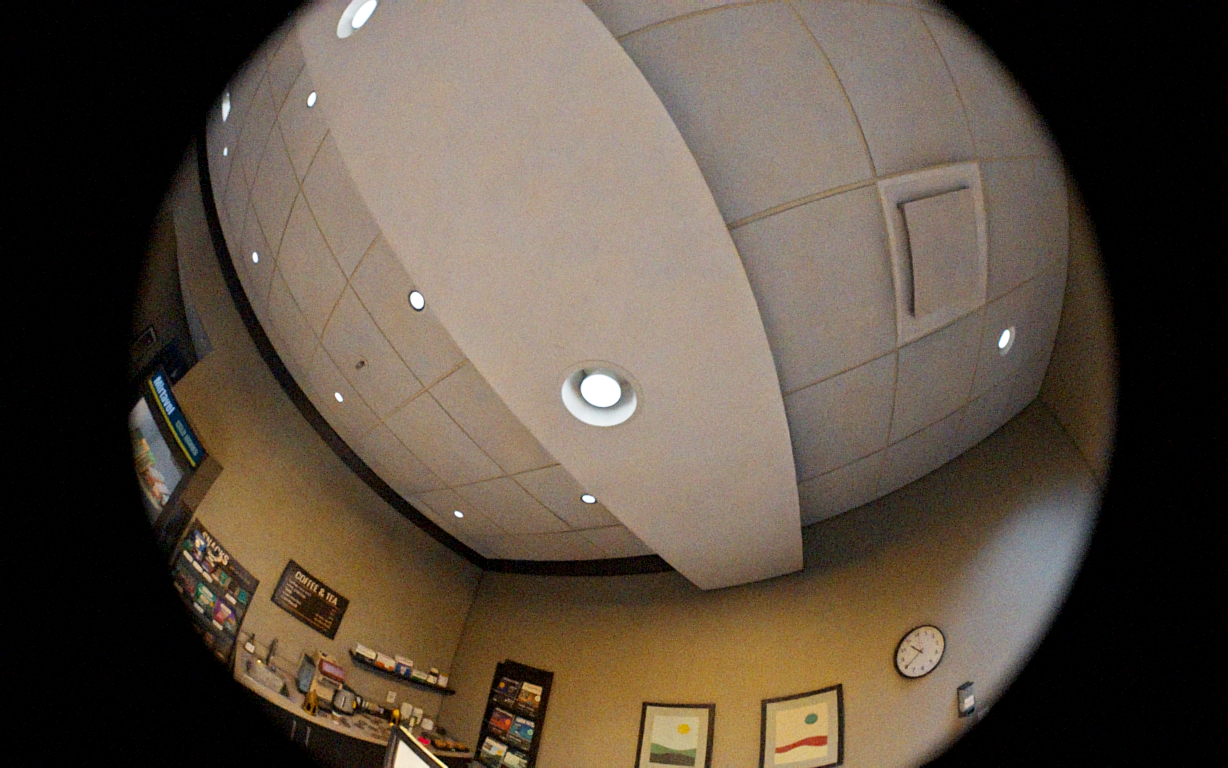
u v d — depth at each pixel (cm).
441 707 110.7
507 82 31.6
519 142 38.9
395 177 41.4
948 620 49.1
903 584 84.2
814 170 55.1
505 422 119.6
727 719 75.5
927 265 59.7
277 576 71.3
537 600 193.8
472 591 218.7
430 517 207.7
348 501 154.8
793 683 77.9
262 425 103.4
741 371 61.0
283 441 118.0
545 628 168.7
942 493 102.1
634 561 185.7
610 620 159.1
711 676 102.3
